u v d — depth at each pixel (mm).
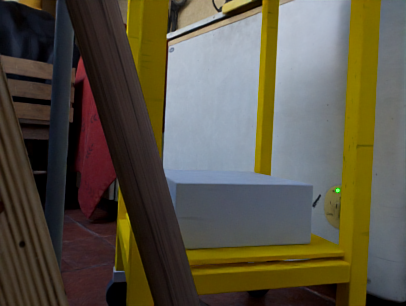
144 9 432
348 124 554
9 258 177
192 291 190
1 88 173
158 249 178
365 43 534
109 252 1162
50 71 1693
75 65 2082
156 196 176
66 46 415
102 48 163
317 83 964
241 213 540
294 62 1029
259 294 869
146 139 174
